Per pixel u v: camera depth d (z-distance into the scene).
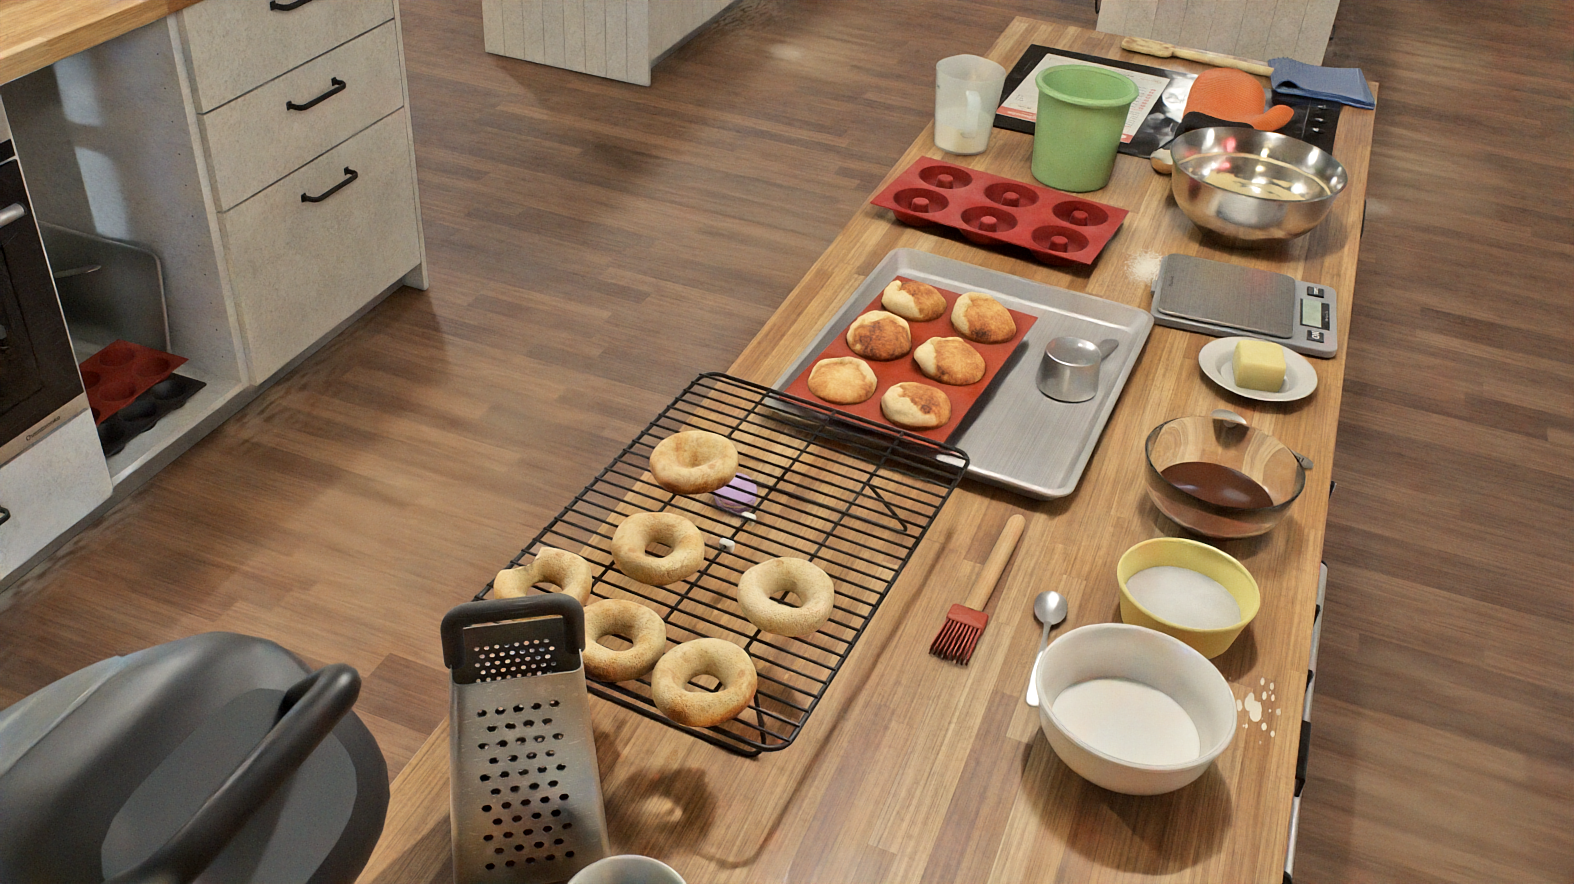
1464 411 3.237
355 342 3.189
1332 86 2.302
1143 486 1.391
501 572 1.080
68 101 2.617
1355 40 5.316
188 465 2.788
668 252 3.626
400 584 2.545
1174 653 1.111
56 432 2.403
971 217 1.827
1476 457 3.087
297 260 2.899
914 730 1.109
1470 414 3.229
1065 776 1.080
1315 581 1.288
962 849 1.018
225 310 2.767
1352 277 1.780
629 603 1.060
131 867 0.367
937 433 1.376
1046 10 5.381
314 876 0.420
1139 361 1.583
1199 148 1.895
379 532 2.658
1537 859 2.192
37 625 2.406
